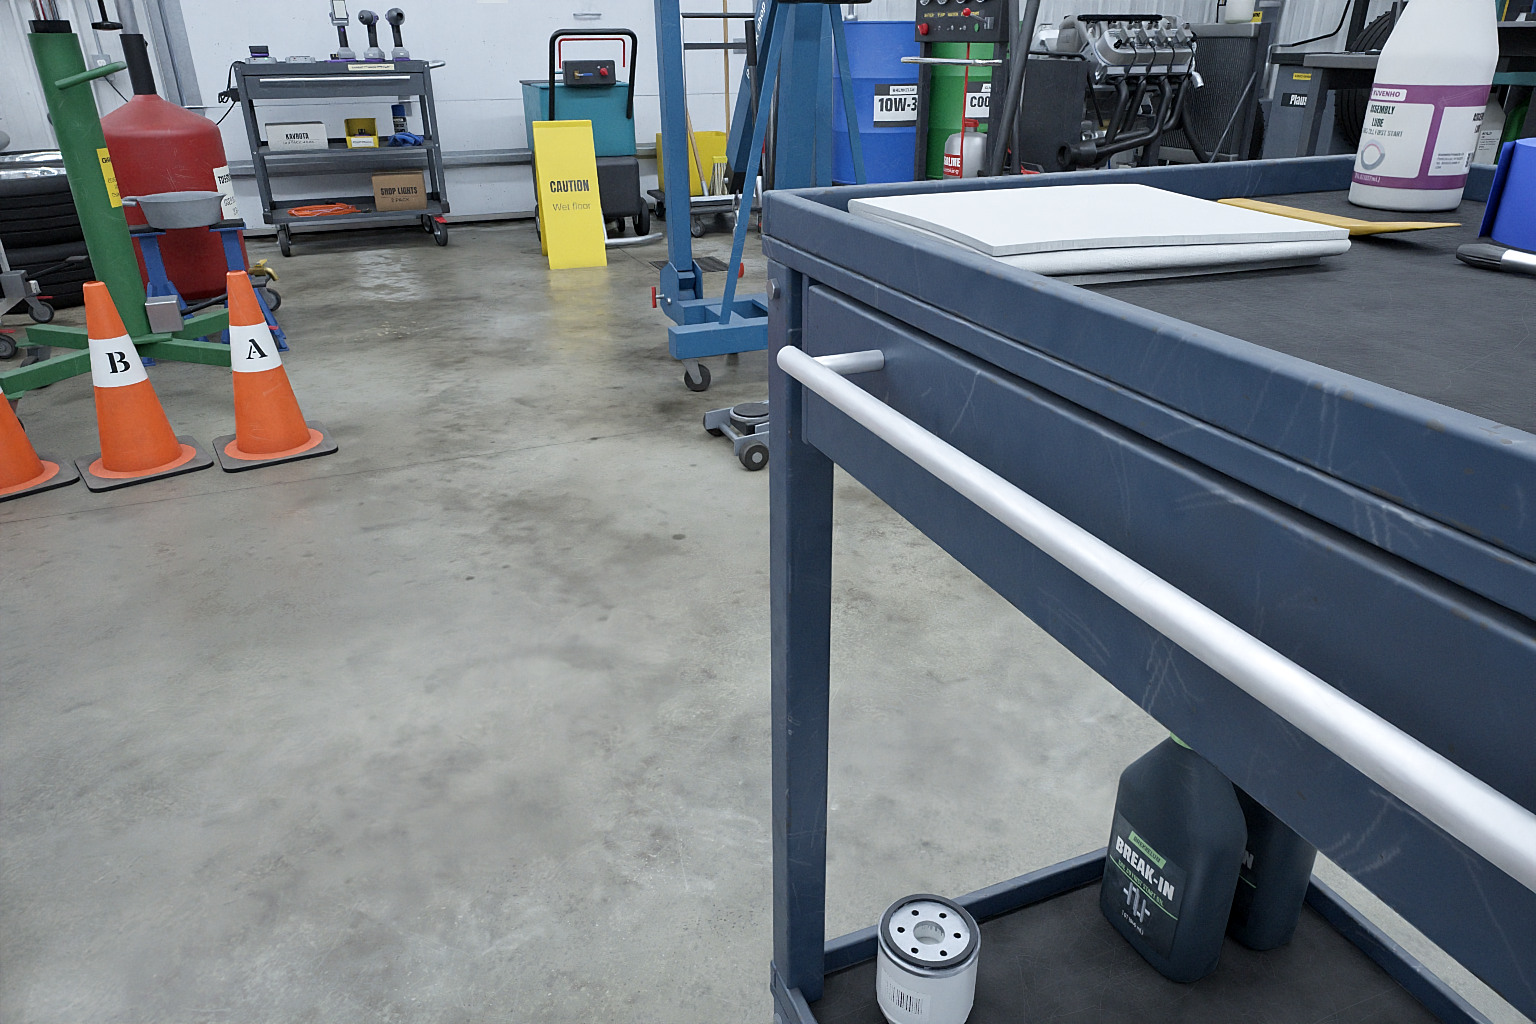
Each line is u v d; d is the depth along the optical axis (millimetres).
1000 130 2596
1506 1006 1129
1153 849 818
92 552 2148
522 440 2727
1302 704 229
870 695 1667
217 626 1875
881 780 1477
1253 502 290
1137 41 4278
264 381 2565
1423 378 333
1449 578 238
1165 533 323
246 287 2504
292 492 2424
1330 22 6447
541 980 1168
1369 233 537
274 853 1352
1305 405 267
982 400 407
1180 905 806
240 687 1698
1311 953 862
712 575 2040
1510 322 395
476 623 1879
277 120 5311
